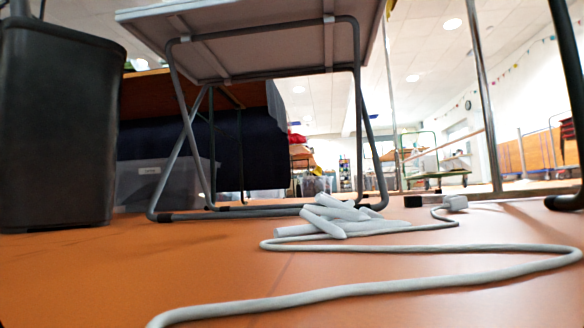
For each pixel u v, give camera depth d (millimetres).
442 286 153
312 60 1104
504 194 762
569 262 170
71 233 557
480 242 264
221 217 705
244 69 1148
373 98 8669
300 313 133
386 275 184
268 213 690
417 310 128
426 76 7138
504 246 223
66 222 644
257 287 175
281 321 125
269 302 137
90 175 684
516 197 757
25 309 146
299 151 4455
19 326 123
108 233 530
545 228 308
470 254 222
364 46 1015
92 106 698
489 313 118
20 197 589
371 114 10511
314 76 6784
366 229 381
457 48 5731
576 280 143
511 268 160
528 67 5538
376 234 351
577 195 409
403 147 5021
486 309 123
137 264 255
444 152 10086
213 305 133
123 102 1839
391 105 1925
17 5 622
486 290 145
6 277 214
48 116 634
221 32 827
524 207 560
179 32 858
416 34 5128
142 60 5484
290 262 236
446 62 6371
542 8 4450
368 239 324
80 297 168
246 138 2125
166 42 909
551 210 472
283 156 2062
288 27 808
